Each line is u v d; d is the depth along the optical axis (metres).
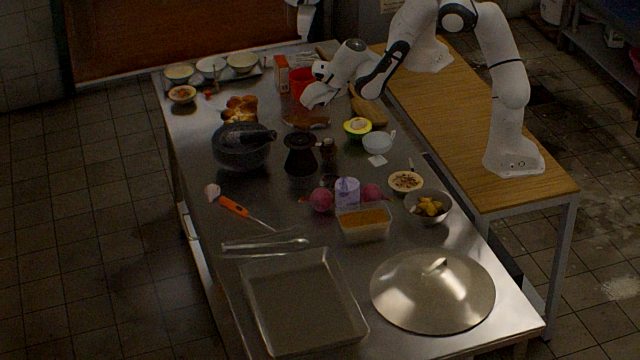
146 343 3.396
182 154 2.984
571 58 5.457
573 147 4.687
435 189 2.841
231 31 5.435
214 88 3.316
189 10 5.647
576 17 5.337
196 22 5.514
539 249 4.030
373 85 2.902
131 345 3.379
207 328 3.491
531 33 5.678
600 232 4.158
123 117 4.612
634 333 3.667
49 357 3.280
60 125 4.521
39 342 3.333
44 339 3.349
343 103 3.301
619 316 3.738
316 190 2.771
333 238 2.707
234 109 3.129
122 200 4.066
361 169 2.989
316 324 2.425
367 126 3.100
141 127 4.547
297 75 3.303
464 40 5.525
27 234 3.823
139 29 5.412
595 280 3.900
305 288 2.530
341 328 2.422
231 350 3.149
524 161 3.120
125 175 4.217
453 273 2.536
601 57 5.185
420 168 3.018
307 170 2.931
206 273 3.444
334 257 2.574
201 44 5.285
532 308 2.543
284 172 2.945
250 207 2.790
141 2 5.724
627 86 4.942
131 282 3.650
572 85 5.195
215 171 2.922
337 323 2.435
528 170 3.147
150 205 4.053
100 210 3.997
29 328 3.384
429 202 2.794
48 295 3.540
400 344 2.397
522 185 3.092
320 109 3.258
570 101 5.050
